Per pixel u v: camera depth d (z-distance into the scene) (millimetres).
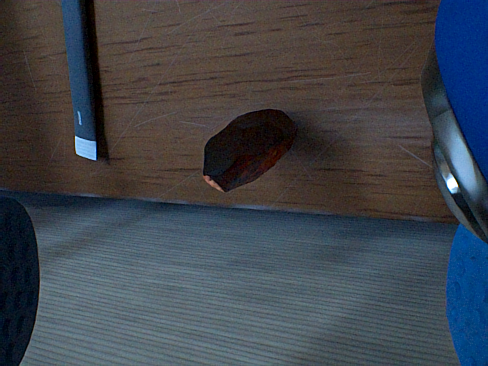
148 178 214
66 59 207
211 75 180
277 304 156
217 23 171
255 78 173
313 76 164
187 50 180
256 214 218
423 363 125
